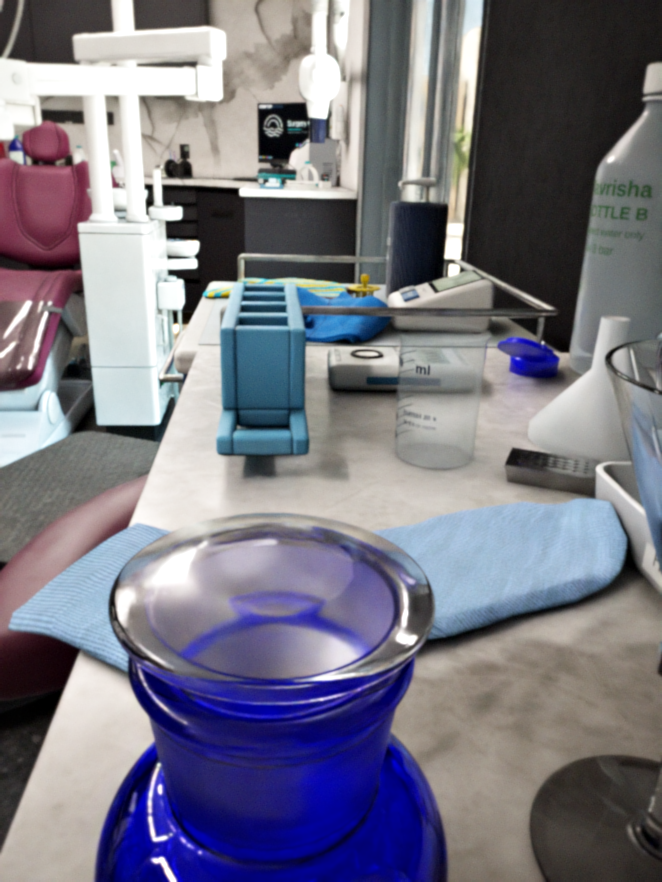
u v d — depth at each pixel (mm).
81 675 248
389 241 1054
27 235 3267
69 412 2925
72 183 3278
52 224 3266
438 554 317
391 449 456
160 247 2893
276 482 404
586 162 939
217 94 2282
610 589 310
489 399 562
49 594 287
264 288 577
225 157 5178
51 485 1582
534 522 349
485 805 202
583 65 947
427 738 225
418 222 1013
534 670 258
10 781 1320
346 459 438
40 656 414
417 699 242
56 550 497
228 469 419
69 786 204
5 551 1313
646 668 261
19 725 1450
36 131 3246
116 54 2367
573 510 350
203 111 5059
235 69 4982
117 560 304
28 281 2714
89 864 182
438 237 1027
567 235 1000
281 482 404
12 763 1359
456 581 297
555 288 1043
